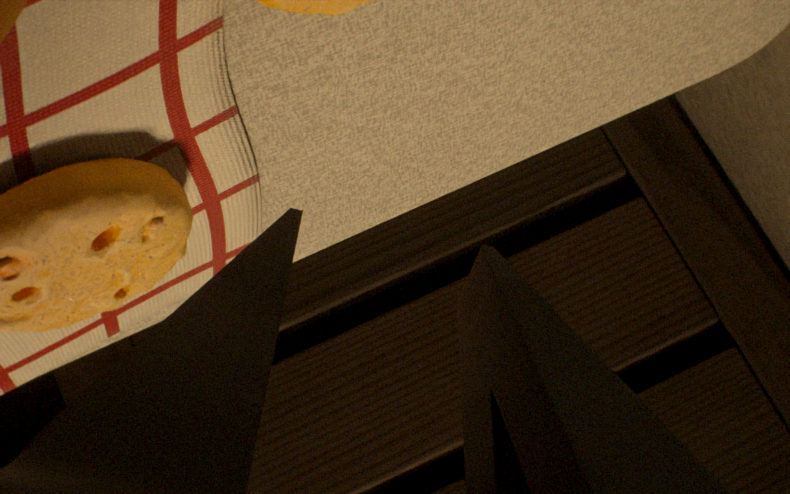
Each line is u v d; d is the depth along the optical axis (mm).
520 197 896
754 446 817
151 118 275
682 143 905
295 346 1423
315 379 848
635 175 898
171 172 299
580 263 874
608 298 863
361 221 373
